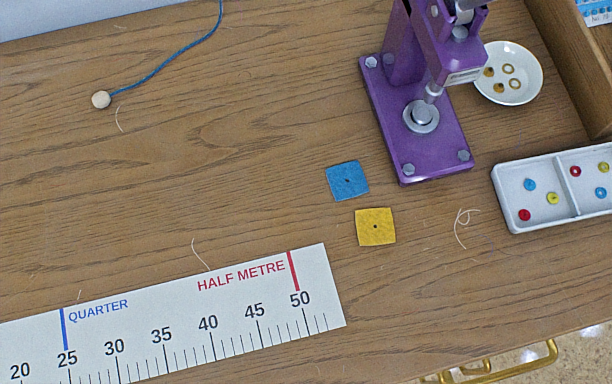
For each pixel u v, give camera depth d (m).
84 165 0.631
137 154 0.637
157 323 0.570
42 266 0.591
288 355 0.562
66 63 0.678
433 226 0.610
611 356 1.430
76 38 0.690
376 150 0.641
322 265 0.593
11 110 0.655
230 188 0.623
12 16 0.655
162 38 0.691
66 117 0.652
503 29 0.701
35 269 0.590
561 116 0.659
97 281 0.586
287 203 0.618
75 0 0.659
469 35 0.483
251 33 0.694
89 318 0.571
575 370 1.417
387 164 0.635
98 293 0.582
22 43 0.687
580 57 0.629
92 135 0.644
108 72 0.674
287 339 0.566
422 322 0.575
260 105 0.660
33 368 0.553
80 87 0.666
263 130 0.648
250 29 0.696
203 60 0.680
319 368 0.558
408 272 0.593
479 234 0.608
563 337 1.446
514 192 0.621
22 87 0.666
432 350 0.565
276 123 0.652
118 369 0.554
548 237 0.607
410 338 0.569
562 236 0.608
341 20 0.702
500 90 0.663
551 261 0.598
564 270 0.595
